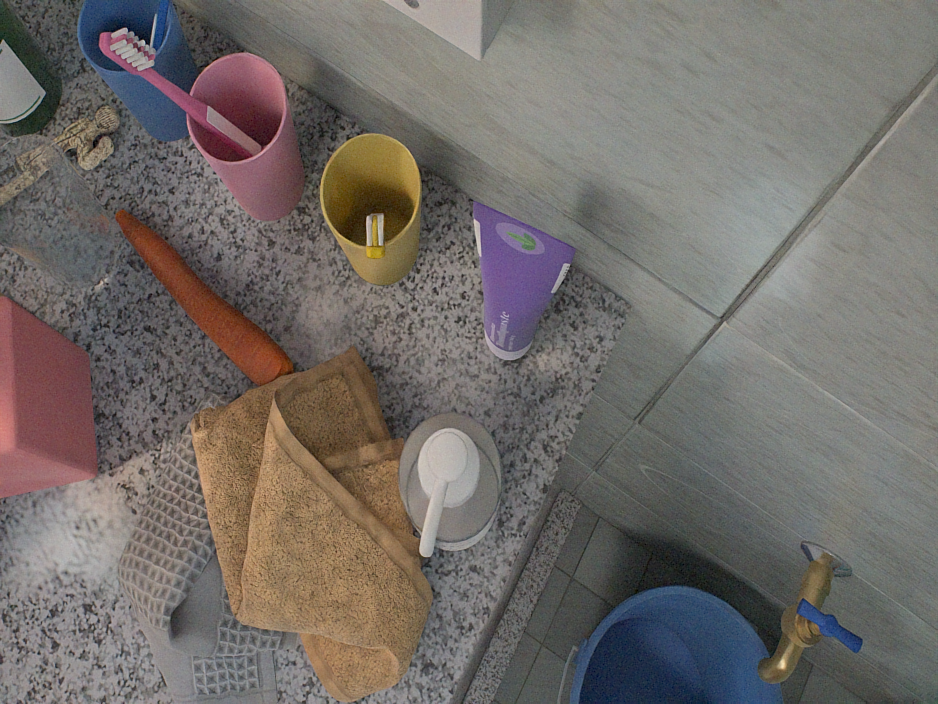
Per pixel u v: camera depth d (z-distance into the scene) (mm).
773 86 351
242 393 607
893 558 718
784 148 379
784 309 492
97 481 594
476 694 1308
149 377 609
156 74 505
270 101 589
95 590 579
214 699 555
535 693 1328
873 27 295
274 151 545
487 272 511
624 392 794
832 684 1329
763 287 487
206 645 538
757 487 785
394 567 544
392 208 630
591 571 1365
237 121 603
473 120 536
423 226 632
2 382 477
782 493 756
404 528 561
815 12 306
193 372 610
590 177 506
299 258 627
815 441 619
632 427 880
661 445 861
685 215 477
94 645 571
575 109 456
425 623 575
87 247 629
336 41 559
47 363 531
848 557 790
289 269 625
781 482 734
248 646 551
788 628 803
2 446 471
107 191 638
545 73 445
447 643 572
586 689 1325
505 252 482
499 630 1328
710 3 334
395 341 614
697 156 424
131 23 601
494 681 1312
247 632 552
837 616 994
